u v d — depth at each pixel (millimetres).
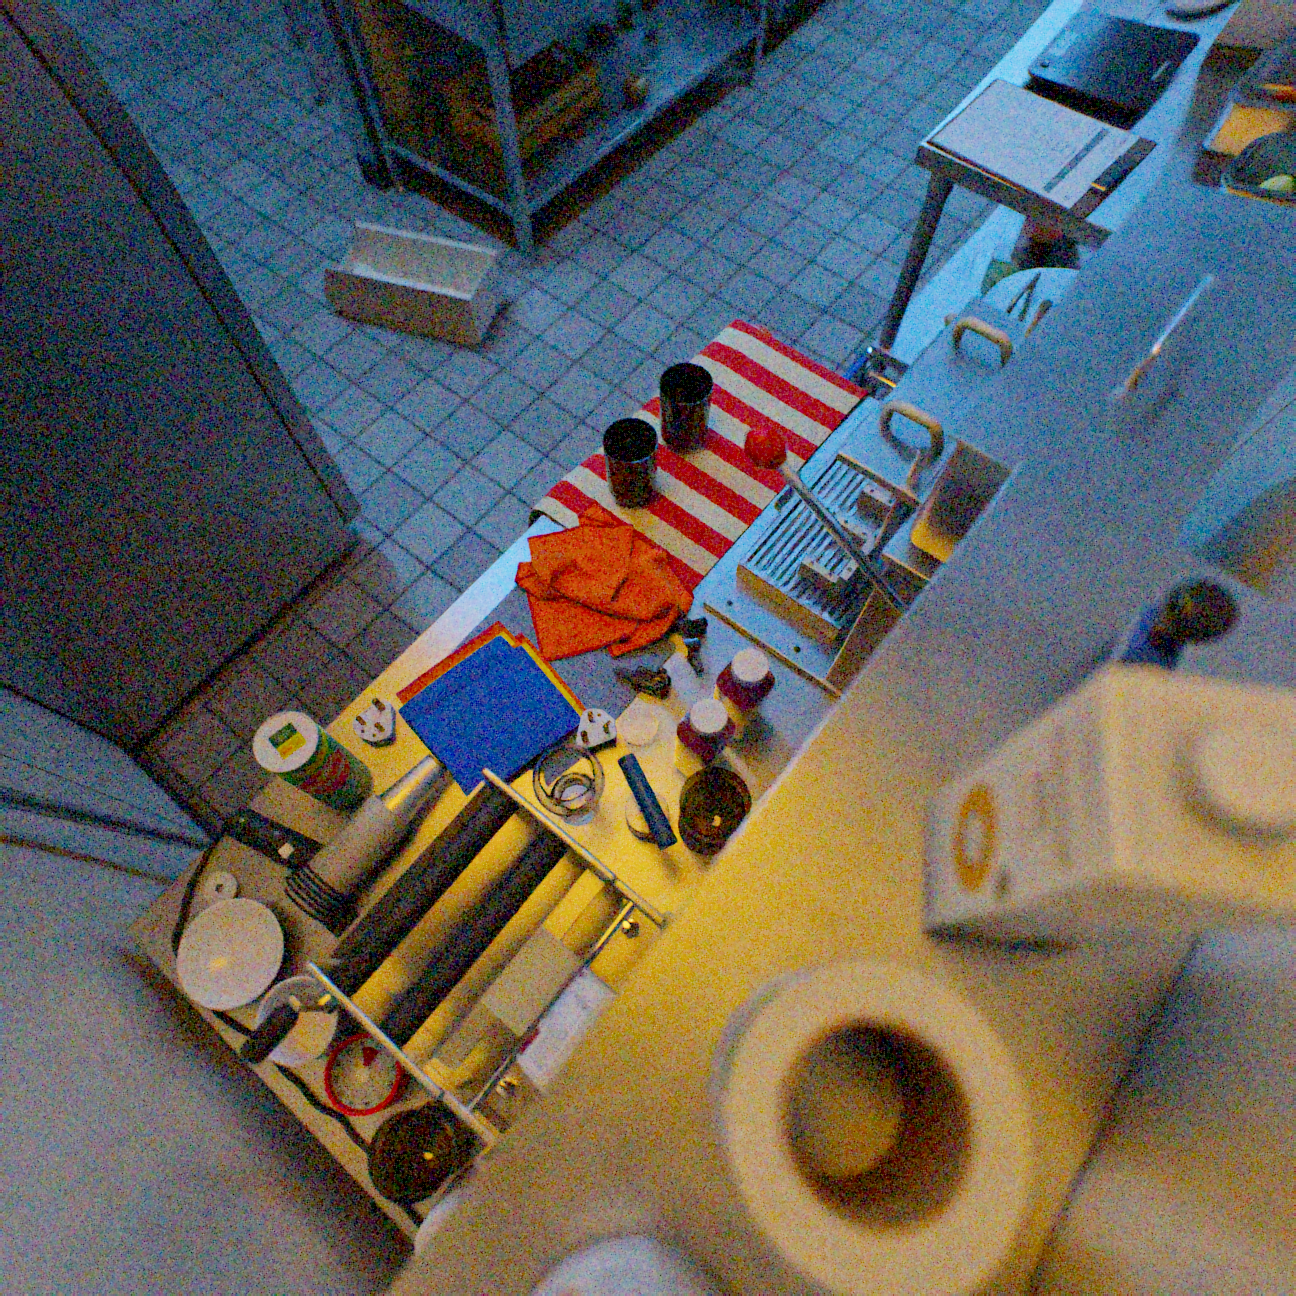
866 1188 343
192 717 1983
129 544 1553
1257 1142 304
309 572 2036
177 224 1270
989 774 354
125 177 1192
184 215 1271
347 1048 833
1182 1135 332
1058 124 1444
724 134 2828
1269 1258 282
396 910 779
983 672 470
